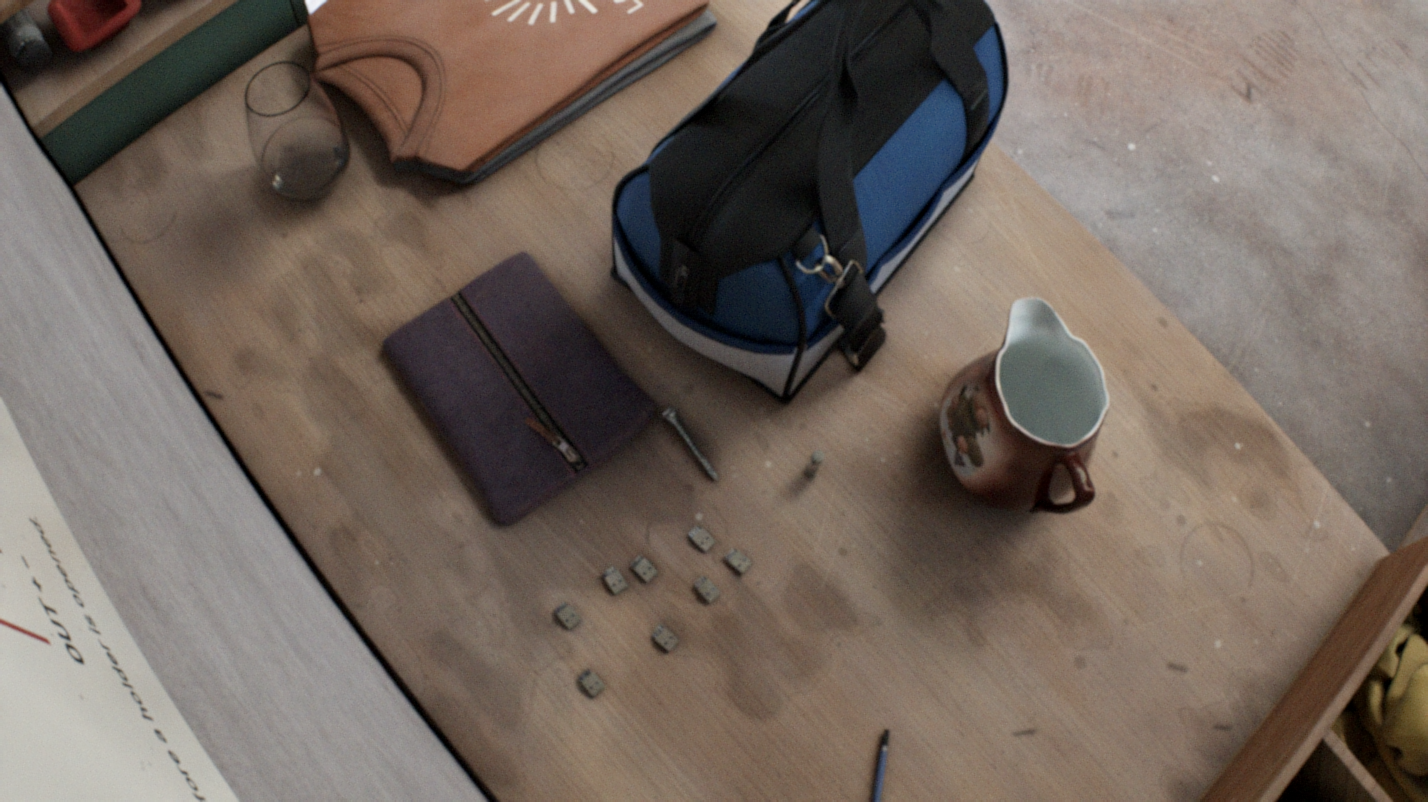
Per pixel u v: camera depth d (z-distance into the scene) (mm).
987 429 823
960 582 886
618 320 957
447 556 871
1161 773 832
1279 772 719
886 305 977
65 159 962
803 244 765
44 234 574
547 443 898
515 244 980
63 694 162
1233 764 818
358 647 776
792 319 810
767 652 857
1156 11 2211
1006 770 830
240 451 893
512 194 1000
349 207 987
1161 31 2188
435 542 875
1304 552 910
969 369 866
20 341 340
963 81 843
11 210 495
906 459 924
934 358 960
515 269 954
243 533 605
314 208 985
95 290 674
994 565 893
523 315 937
